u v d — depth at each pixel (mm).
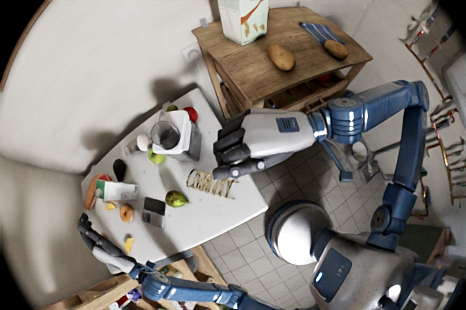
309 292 1132
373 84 909
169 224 534
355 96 242
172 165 578
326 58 353
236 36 347
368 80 939
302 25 390
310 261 974
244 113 292
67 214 434
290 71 344
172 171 573
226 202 540
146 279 281
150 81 545
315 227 1029
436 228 464
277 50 297
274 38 377
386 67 665
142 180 575
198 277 1140
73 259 323
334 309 254
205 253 1193
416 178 245
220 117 1162
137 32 300
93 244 234
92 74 305
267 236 1230
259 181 1403
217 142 296
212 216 533
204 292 398
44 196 291
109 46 270
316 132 252
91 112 435
